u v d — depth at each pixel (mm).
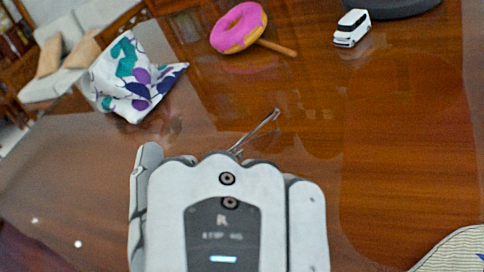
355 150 286
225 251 105
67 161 481
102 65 447
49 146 558
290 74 419
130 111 470
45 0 2883
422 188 230
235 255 105
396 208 228
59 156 507
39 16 3113
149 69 505
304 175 287
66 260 313
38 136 623
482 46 318
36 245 351
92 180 410
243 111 396
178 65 547
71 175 443
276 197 131
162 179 134
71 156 488
